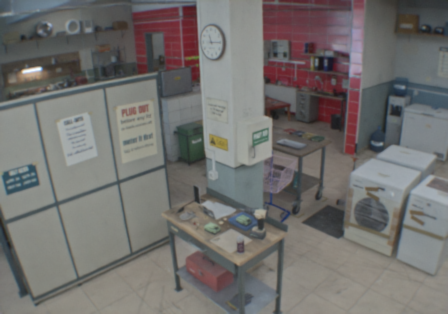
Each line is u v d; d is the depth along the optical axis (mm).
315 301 3107
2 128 2511
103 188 3281
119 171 3363
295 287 3301
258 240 2583
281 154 6547
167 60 9900
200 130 6147
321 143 4528
